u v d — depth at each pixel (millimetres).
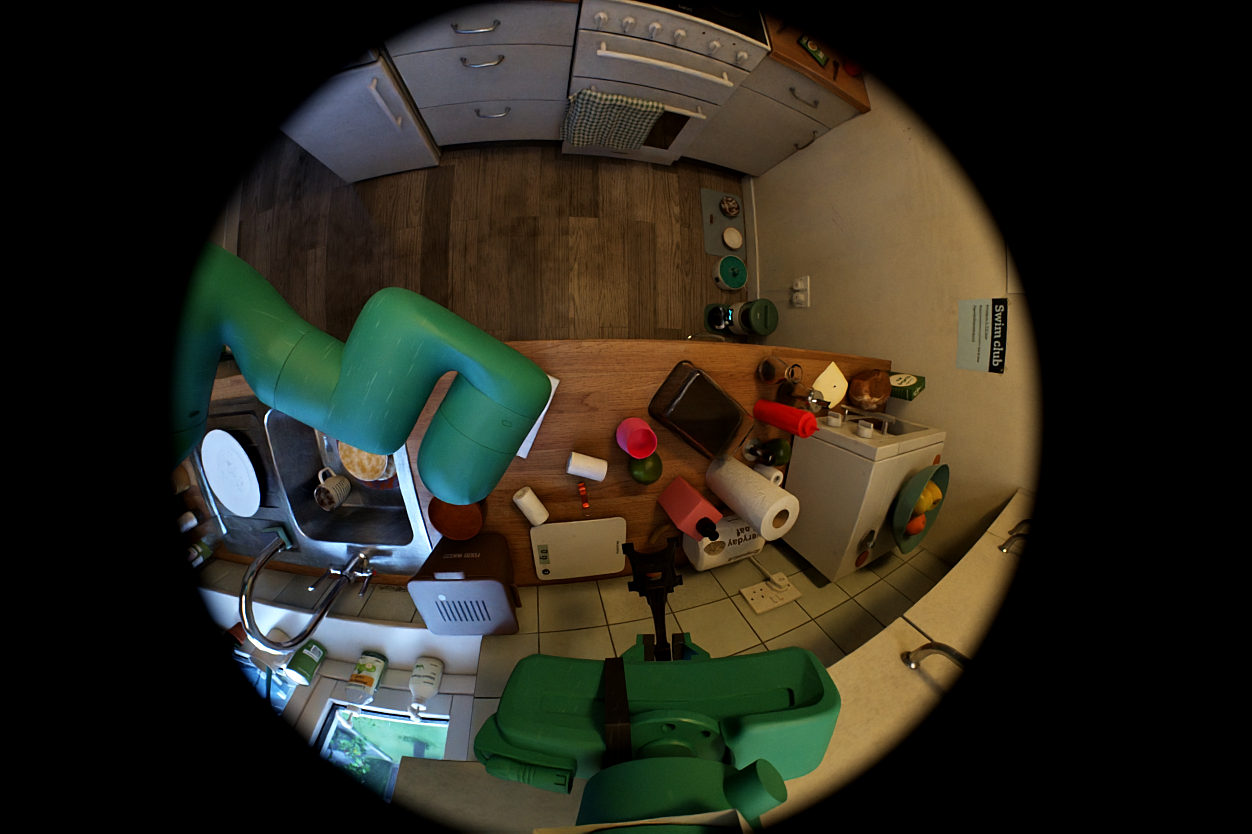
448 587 448
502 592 469
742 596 614
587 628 559
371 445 215
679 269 1443
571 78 669
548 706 121
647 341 590
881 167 590
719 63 530
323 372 177
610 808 53
